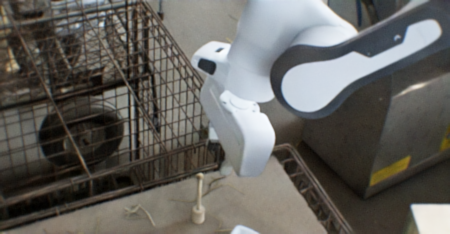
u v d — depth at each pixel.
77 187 2.329
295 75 0.980
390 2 2.011
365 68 0.963
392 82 2.206
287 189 1.370
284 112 2.699
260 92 1.114
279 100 1.017
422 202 2.433
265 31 1.060
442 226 1.475
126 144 2.533
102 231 1.276
